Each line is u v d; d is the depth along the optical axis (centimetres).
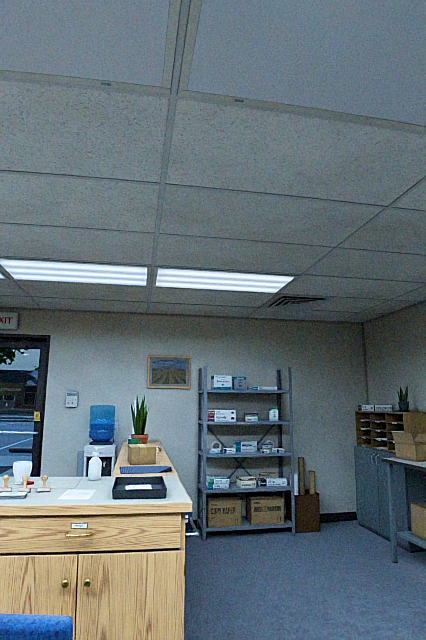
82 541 170.3
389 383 471.1
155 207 222.5
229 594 291.8
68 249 284.4
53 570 166.1
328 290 383.3
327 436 496.1
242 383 472.3
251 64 125.0
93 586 167.5
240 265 315.9
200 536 424.2
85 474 409.3
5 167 183.0
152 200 214.7
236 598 285.5
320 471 486.1
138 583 170.7
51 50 119.2
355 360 522.3
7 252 289.8
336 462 491.7
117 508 174.1
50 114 148.7
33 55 120.9
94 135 161.3
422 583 304.0
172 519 178.4
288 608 270.4
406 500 379.1
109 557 170.9
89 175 190.6
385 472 414.5
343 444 497.7
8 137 161.6
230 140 164.4
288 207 221.3
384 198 209.5
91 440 448.7
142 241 270.0
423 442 361.5
